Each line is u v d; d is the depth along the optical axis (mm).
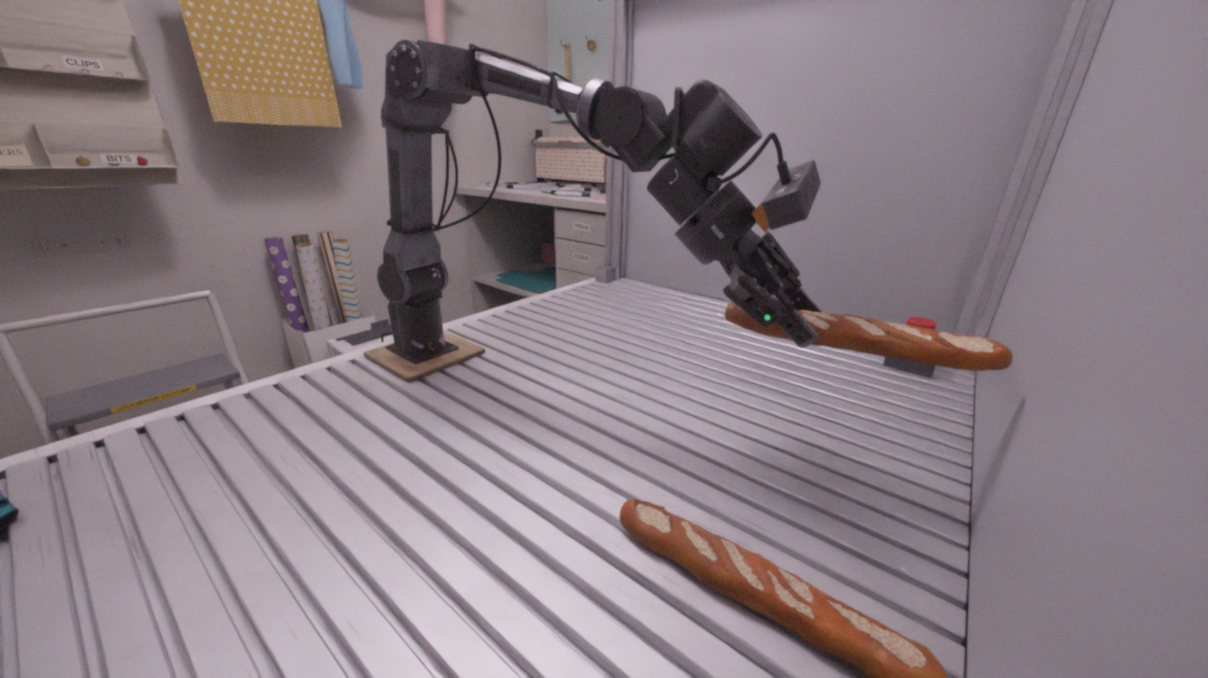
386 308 1950
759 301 405
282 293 1551
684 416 583
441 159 1966
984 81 674
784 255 485
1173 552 141
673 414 587
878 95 758
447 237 2087
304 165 1585
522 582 355
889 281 829
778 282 423
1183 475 148
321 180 1637
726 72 896
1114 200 308
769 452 517
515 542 406
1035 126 628
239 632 316
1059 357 318
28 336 1206
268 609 330
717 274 1039
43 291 1206
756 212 415
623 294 1071
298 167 1573
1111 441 203
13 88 972
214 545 381
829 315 448
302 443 515
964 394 654
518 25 2085
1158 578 144
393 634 315
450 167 2008
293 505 441
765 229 419
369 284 1867
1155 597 142
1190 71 249
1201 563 128
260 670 303
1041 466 283
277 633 314
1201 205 191
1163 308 195
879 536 412
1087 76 572
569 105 450
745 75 876
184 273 1415
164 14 1243
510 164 2250
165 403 1461
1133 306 225
